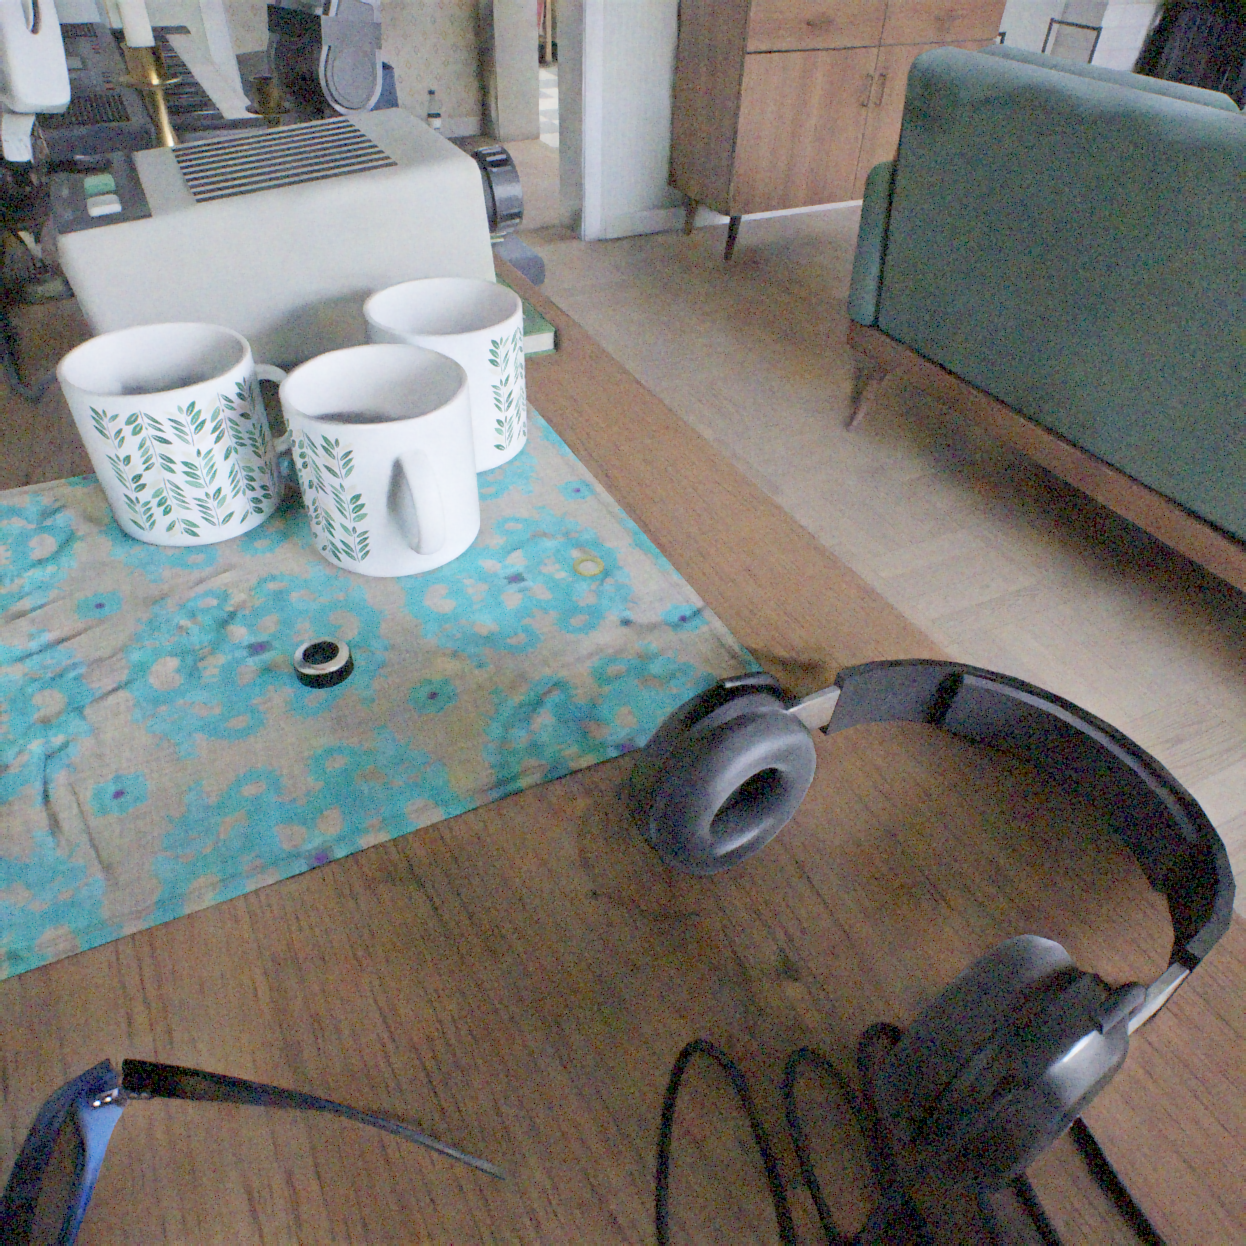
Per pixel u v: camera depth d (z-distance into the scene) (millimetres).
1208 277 1292
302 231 536
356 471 410
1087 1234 247
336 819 343
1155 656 1606
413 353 460
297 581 452
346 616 433
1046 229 1505
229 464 451
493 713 387
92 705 384
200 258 520
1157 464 1482
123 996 290
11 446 544
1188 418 1402
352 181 537
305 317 566
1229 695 1535
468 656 414
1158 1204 253
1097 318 1481
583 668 410
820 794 360
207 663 405
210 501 454
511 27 3972
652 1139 262
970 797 361
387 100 3875
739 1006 293
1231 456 1362
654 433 579
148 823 339
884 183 1812
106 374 466
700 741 293
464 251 586
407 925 311
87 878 321
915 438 2185
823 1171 257
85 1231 241
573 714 388
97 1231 241
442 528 419
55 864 325
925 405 2319
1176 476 1459
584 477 534
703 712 297
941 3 2826
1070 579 1772
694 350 2534
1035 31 3537
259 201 520
